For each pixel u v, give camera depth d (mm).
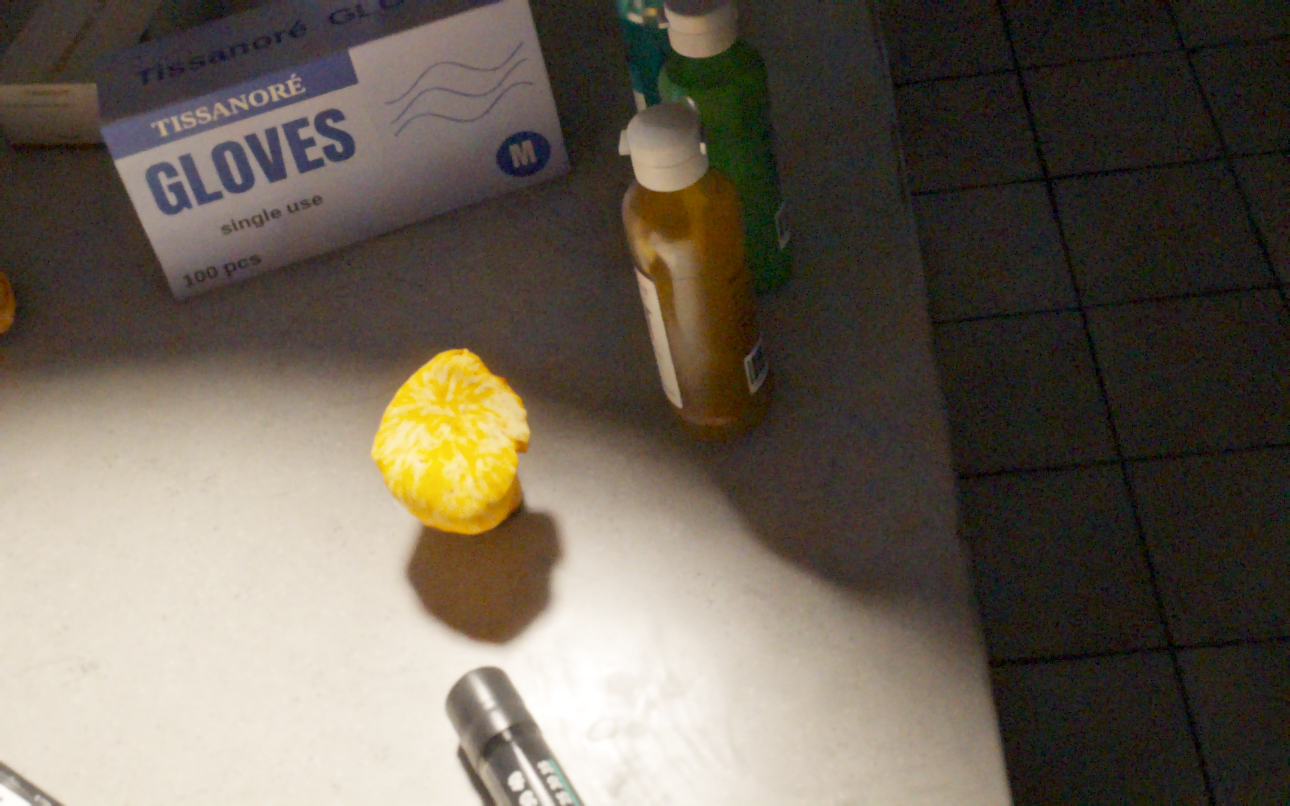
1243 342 1788
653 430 792
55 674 741
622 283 871
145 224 884
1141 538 1624
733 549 733
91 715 721
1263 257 1876
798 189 905
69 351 900
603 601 723
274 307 900
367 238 930
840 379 798
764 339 825
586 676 697
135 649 744
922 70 2226
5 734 721
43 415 866
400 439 738
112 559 785
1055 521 1654
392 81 882
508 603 731
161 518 800
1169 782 1435
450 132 909
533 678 700
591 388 819
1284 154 1995
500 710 658
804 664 684
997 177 2045
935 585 703
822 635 693
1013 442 1736
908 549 719
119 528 799
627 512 758
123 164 862
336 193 908
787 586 714
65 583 779
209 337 891
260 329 889
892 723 658
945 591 700
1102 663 1530
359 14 888
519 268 893
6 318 906
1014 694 1520
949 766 641
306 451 817
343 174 903
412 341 864
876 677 675
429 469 718
